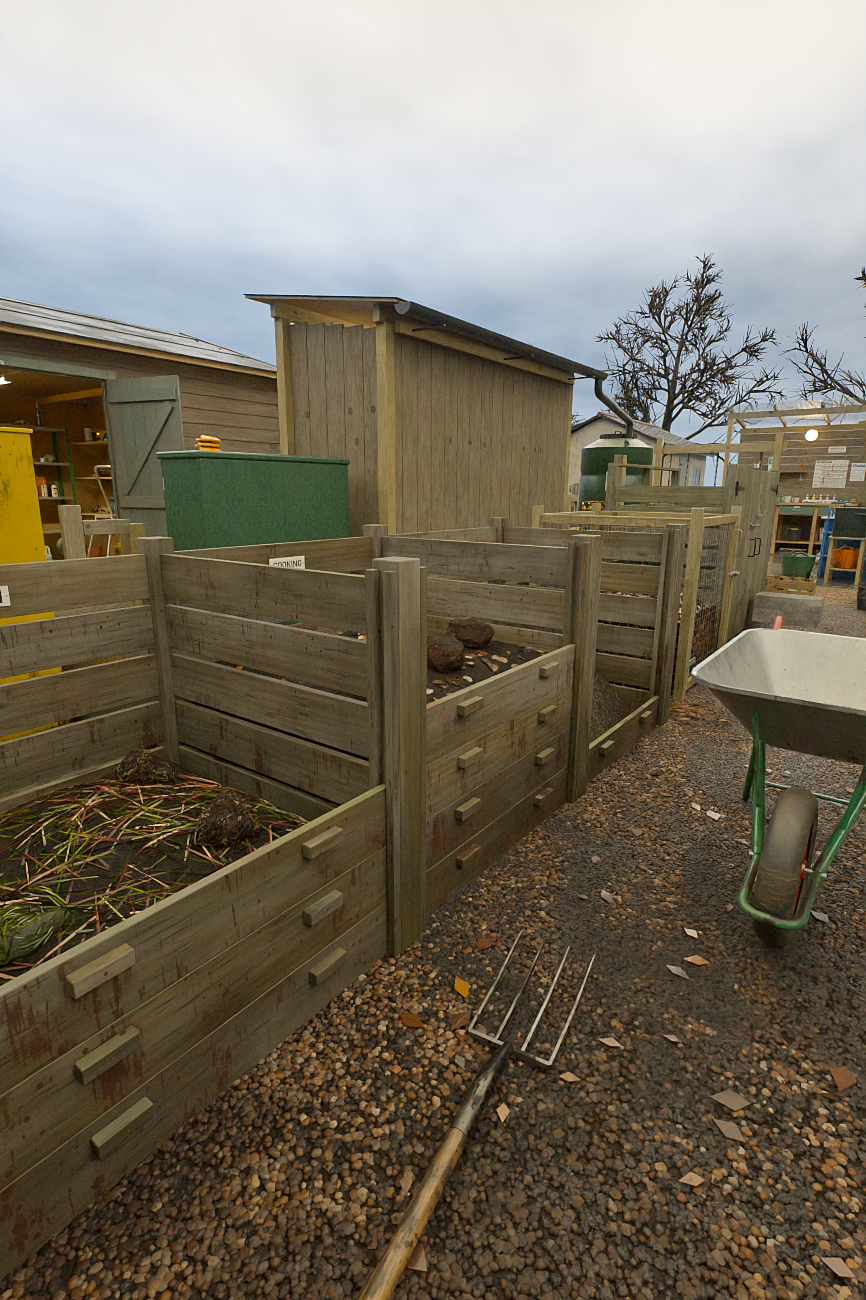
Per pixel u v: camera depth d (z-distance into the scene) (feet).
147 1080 3.489
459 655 6.287
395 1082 4.013
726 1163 3.535
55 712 5.754
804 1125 3.754
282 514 11.598
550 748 6.957
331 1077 4.042
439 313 11.895
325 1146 3.623
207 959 3.686
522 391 16.260
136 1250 3.116
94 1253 3.106
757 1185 3.426
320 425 13.736
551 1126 3.734
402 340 12.479
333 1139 3.651
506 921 5.512
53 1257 3.091
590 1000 4.655
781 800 5.060
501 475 16.058
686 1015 4.538
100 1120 3.289
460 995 4.719
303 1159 3.541
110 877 4.291
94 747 6.086
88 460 28.743
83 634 5.848
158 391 16.543
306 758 5.505
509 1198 3.354
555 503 18.603
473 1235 3.192
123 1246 3.128
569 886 5.996
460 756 5.536
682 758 8.893
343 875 4.546
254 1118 3.772
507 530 11.200
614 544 10.131
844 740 5.461
